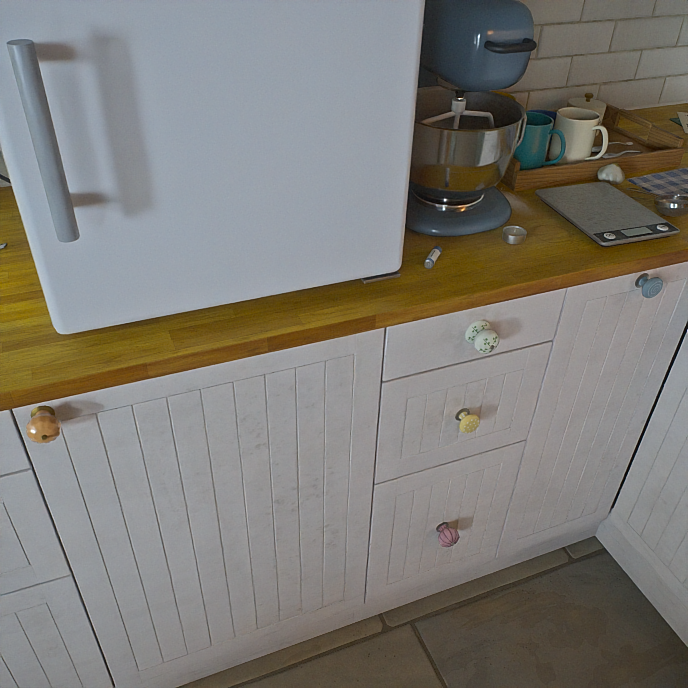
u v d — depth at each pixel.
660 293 1.164
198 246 0.812
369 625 1.527
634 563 1.613
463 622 1.539
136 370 0.822
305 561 1.227
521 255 1.057
